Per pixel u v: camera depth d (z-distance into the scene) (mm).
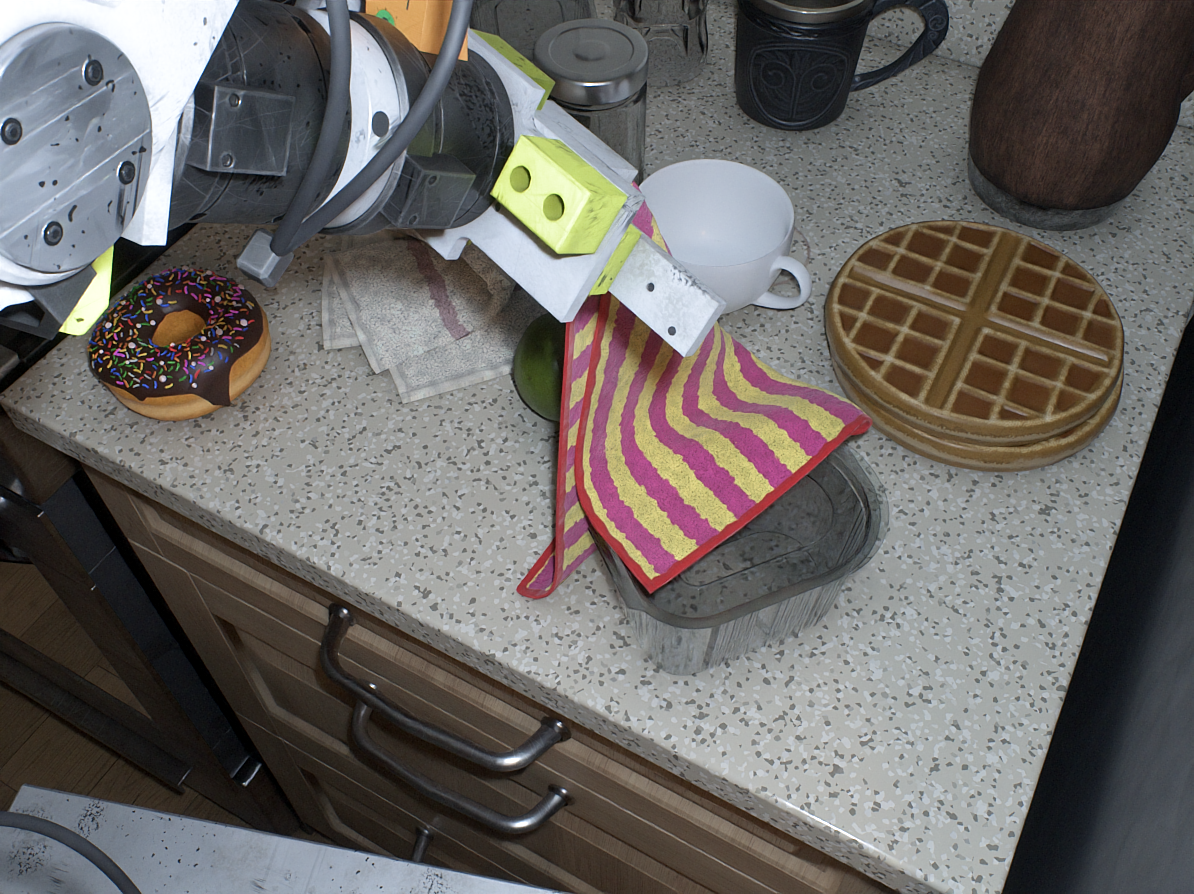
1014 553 615
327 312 719
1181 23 654
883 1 789
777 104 827
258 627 842
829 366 700
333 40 224
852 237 773
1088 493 640
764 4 774
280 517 632
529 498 639
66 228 192
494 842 952
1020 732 552
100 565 869
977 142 766
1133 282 745
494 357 700
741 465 564
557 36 711
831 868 631
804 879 651
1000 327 673
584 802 750
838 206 793
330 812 1237
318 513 633
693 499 556
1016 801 531
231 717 1138
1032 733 551
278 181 275
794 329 720
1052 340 665
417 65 303
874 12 795
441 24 315
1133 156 715
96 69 187
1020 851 662
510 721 712
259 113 249
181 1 207
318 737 1007
